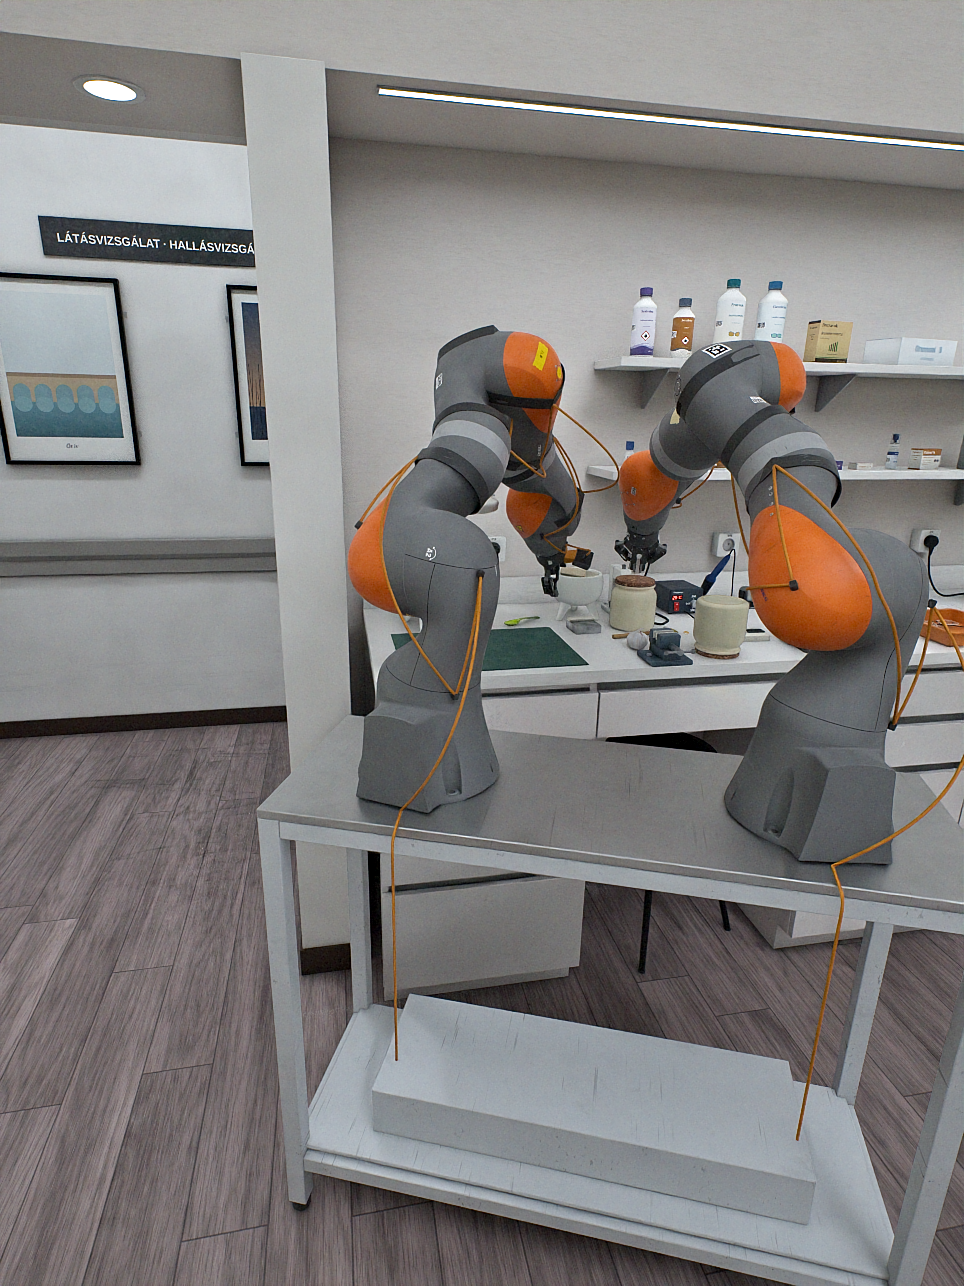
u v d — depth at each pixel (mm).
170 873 2357
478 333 1285
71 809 2717
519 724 1624
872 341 2041
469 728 1165
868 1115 1590
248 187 2827
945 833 1093
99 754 3143
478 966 1805
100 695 3304
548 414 1320
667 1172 1258
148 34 1317
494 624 1950
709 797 1181
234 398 3041
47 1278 1271
